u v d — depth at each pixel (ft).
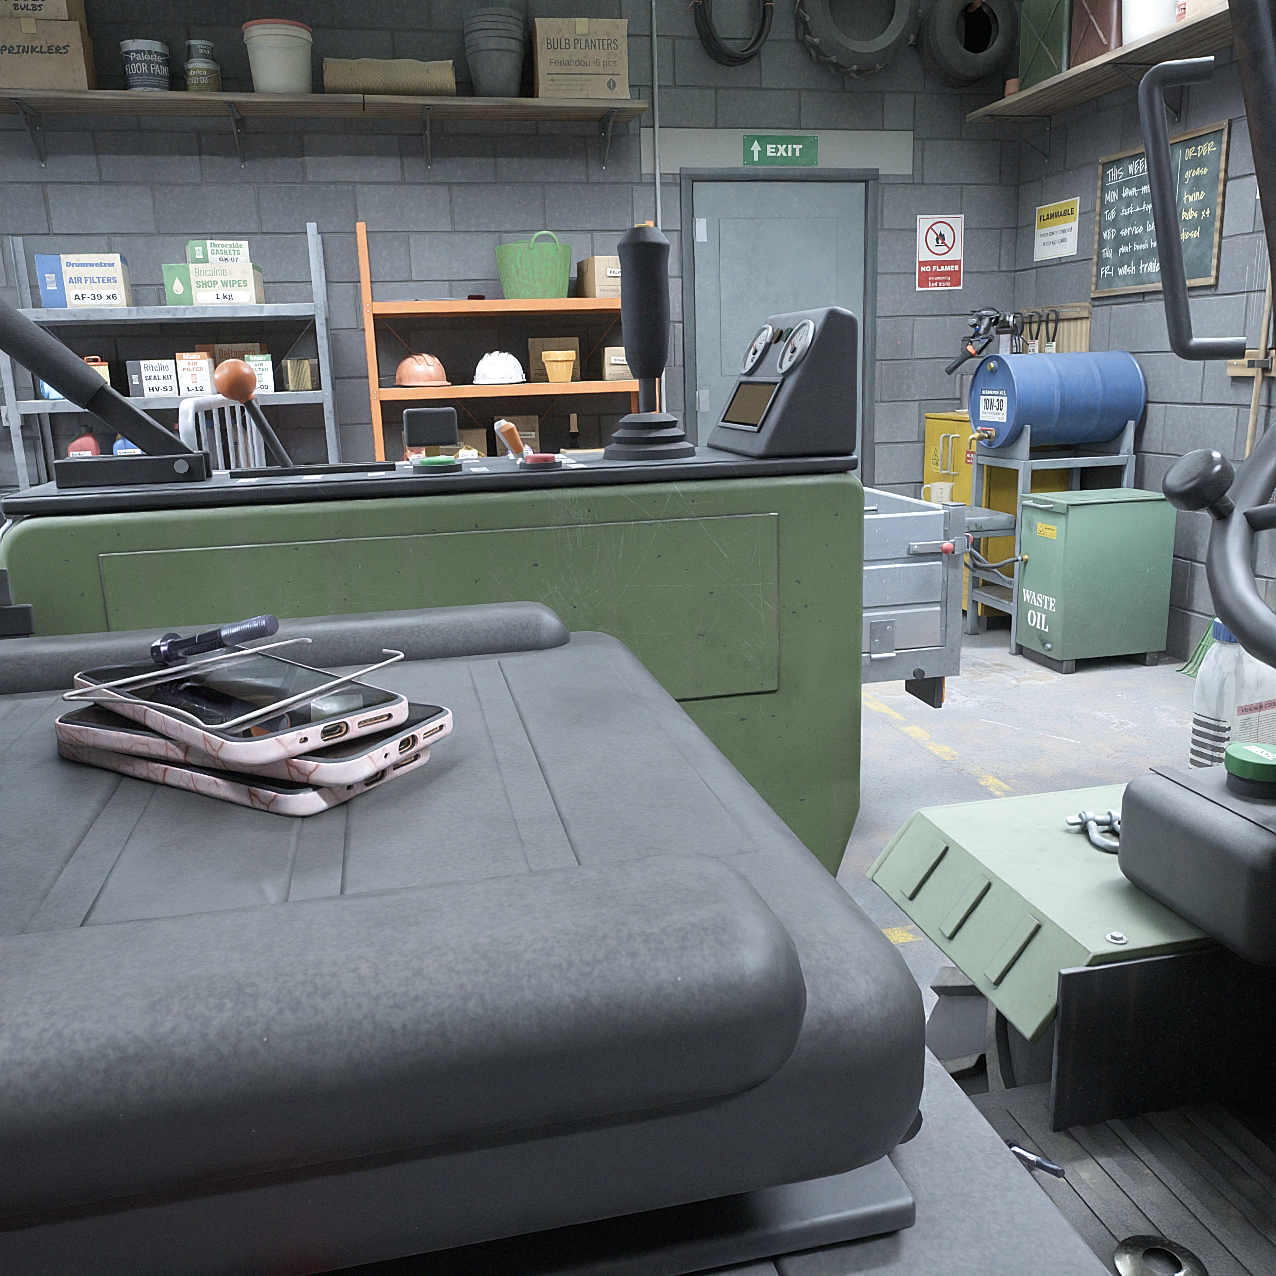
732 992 0.971
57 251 14.998
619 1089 0.962
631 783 1.500
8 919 1.175
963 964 3.836
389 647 2.197
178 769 1.525
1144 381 14.957
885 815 10.117
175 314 14.231
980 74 16.459
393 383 16.289
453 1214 0.989
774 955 0.998
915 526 8.491
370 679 2.052
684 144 16.437
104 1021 0.892
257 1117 0.891
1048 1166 3.246
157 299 15.399
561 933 0.991
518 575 2.685
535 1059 0.935
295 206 15.501
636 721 1.761
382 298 16.005
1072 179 16.307
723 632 2.830
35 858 1.324
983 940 3.821
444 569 2.644
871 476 18.148
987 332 16.375
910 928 8.104
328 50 15.171
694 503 2.750
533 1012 0.938
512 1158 0.987
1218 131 13.411
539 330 16.570
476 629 2.242
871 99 16.879
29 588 2.466
